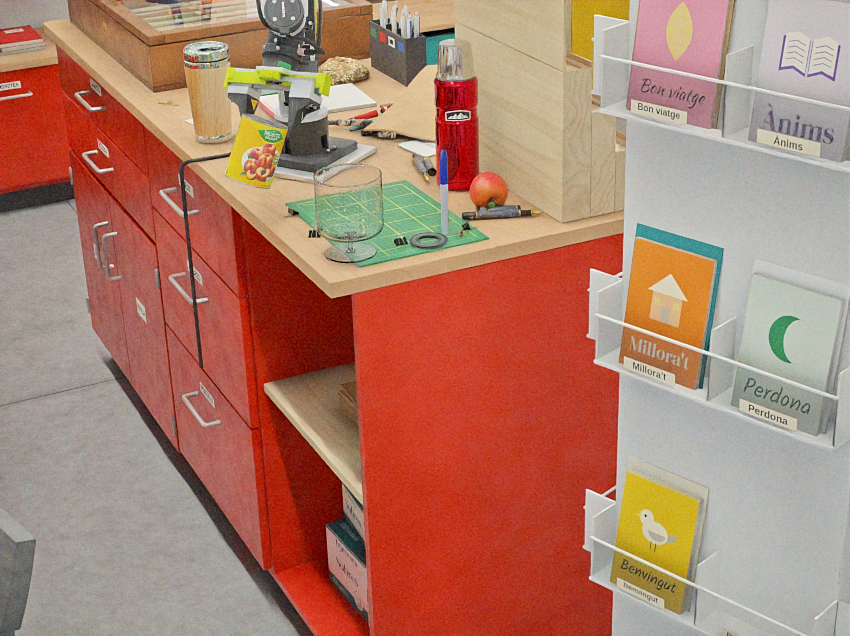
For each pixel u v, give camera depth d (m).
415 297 2.281
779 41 1.465
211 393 3.043
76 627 2.987
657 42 1.566
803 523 1.665
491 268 2.324
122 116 3.227
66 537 3.280
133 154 3.210
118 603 3.056
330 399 2.733
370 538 2.415
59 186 5.144
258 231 2.675
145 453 3.601
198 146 2.783
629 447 1.814
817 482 1.633
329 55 3.247
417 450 2.391
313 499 2.946
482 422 2.429
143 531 3.295
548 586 2.631
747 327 1.604
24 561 1.453
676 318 1.667
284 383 2.795
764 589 1.737
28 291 4.484
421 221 2.406
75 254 4.733
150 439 3.661
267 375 2.794
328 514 2.975
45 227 4.949
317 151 2.649
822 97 1.442
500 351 2.392
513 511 2.530
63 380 3.955
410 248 2.307
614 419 2.554
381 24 3.145
